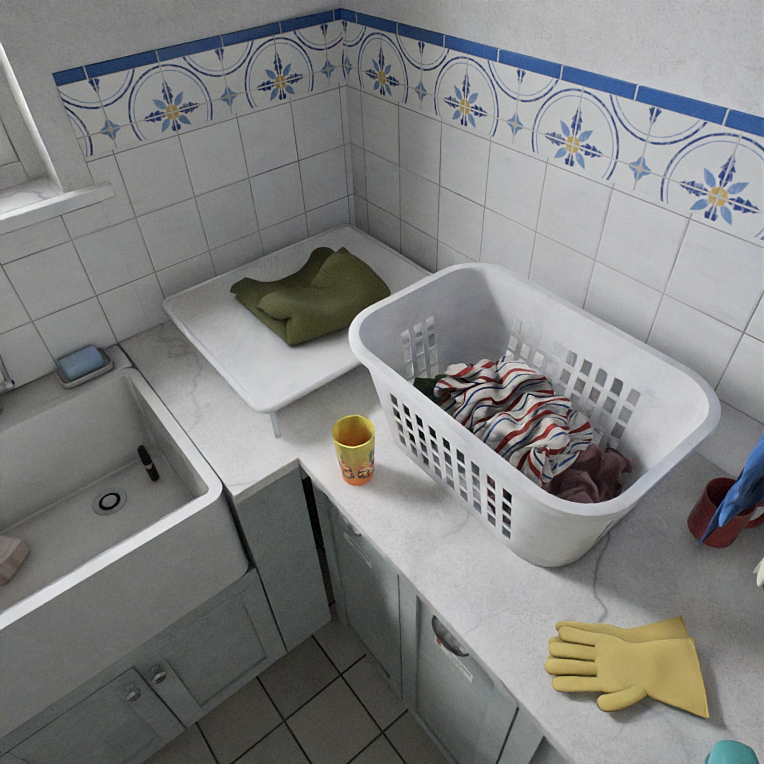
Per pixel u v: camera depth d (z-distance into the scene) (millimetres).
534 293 1140
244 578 1359
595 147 1043
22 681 1067
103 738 1356
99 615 1103
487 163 1264
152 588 1160
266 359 1300
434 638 1141
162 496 1482
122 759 1459
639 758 798
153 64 1216
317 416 1287
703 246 970
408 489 1137
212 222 1494
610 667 871
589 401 1125
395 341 1177
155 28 1190
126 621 1164
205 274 1562
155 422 1395
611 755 802
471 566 1015
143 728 1444
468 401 1051
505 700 967
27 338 1352
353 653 1800
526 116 1129
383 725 1652
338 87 1516
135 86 1216
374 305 1120
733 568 992
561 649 892
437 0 1178
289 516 1340
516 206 1255
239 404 1323
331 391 1341
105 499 1478
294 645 1711
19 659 1031
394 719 1662
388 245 1715
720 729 818
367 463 1107
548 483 1049
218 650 1472
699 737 812
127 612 1151
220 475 1180
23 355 1367
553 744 834
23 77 1095
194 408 1319
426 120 1351
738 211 900
